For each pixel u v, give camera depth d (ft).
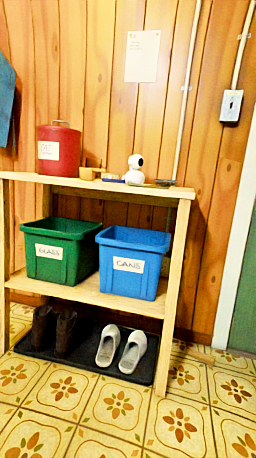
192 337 4.571
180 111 3.955
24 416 3.053
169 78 3.908
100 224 4.210
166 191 2.865
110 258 3.438
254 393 3.673
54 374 3.635
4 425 2.969
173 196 2.857
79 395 3.345
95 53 4.090
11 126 4.659
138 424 3.054
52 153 3.548
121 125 4.199
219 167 3.973
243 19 3.590
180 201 2.888
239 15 3.594
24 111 4.548
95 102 4.230
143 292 3.437
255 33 3.583
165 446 2.875
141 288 3.433
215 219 4.131
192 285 4.429
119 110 4.163
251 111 3.740
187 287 4.456
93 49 4.087
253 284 4.194
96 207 4.573
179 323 4.618
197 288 4.421
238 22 3.605
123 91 4.095
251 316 4.300
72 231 4.441
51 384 3.473
